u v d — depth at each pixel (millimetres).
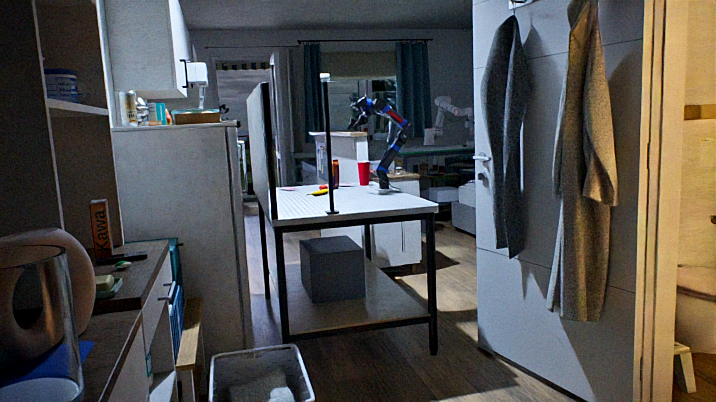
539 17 2217
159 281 1407
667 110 1875
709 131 2698
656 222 1939
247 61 8146
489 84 2395
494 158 2450
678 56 1856
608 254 2003
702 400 2232
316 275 2966
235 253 2577
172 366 1718
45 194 1037
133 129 2393
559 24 2128
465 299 3622
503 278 2598
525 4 2275
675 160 1911
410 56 8373
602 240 1986
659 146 1897
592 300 2056
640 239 1926
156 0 2863
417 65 8503
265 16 7079
